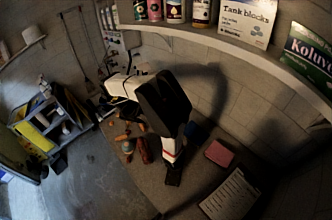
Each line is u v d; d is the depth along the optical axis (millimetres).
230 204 386
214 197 423
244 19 180
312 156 230
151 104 214
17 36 559
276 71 145
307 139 250
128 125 705
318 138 200
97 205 1029
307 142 251
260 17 150
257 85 379
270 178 421
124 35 703
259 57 160
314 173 169
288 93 281
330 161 112
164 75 240
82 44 1330
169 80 244
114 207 1036
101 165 1392
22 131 857
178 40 571
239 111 515
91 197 1088
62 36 1056
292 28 101
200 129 641
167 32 298
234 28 212
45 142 1200
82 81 1647
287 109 305
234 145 589
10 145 791
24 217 537
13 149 827
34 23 660
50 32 900
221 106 596
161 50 721
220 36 228
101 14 787
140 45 835
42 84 946
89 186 1183
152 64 893
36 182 993
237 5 169
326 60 65
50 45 998
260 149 495
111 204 1058
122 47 787
